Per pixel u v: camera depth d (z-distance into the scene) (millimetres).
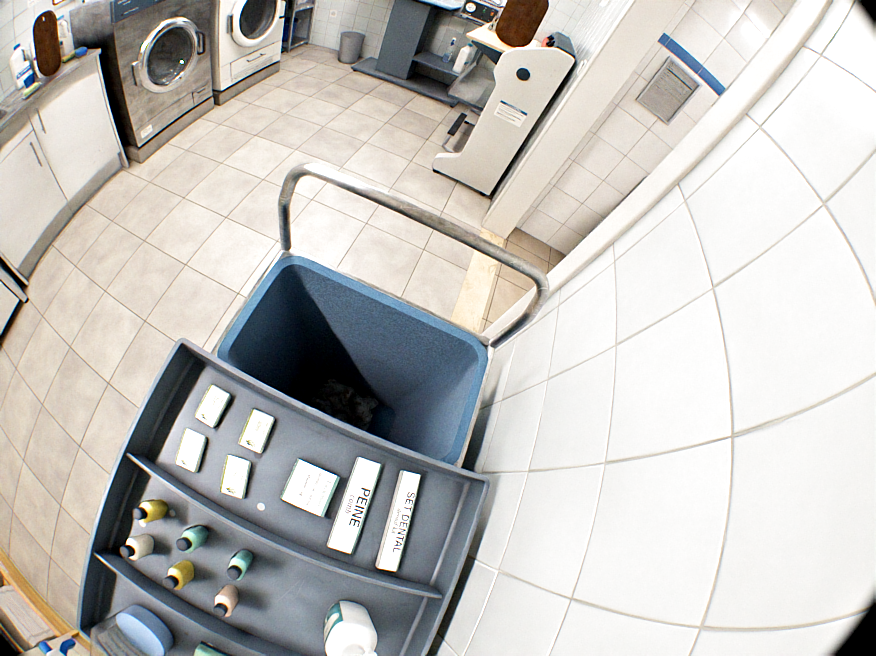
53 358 857
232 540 329
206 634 234
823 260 121
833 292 108
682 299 290
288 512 374
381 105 2303
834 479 65
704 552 136
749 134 218
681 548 158
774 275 174
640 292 369
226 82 1724
